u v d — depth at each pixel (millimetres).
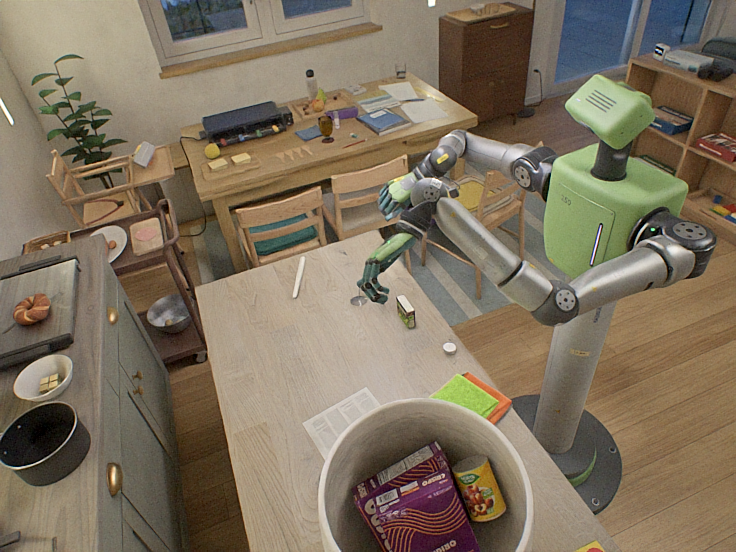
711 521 1827
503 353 2506
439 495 968
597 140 4048
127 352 1908
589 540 1099
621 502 1909
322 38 3666
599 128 1062
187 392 2520
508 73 4020
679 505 1879
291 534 1173
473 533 991
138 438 1693
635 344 2466
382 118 2928
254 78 3682
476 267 2688
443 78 4145
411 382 1467
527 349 2510
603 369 2374
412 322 1616
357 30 3732
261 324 1712
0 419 1337
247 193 2674
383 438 1099
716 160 2857
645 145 3551
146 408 1883
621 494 1931
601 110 1074
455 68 3922
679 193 1147
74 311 1603
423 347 1563
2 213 2304
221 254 3376
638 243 1099
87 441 1230
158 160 2850
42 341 1482
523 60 4002
